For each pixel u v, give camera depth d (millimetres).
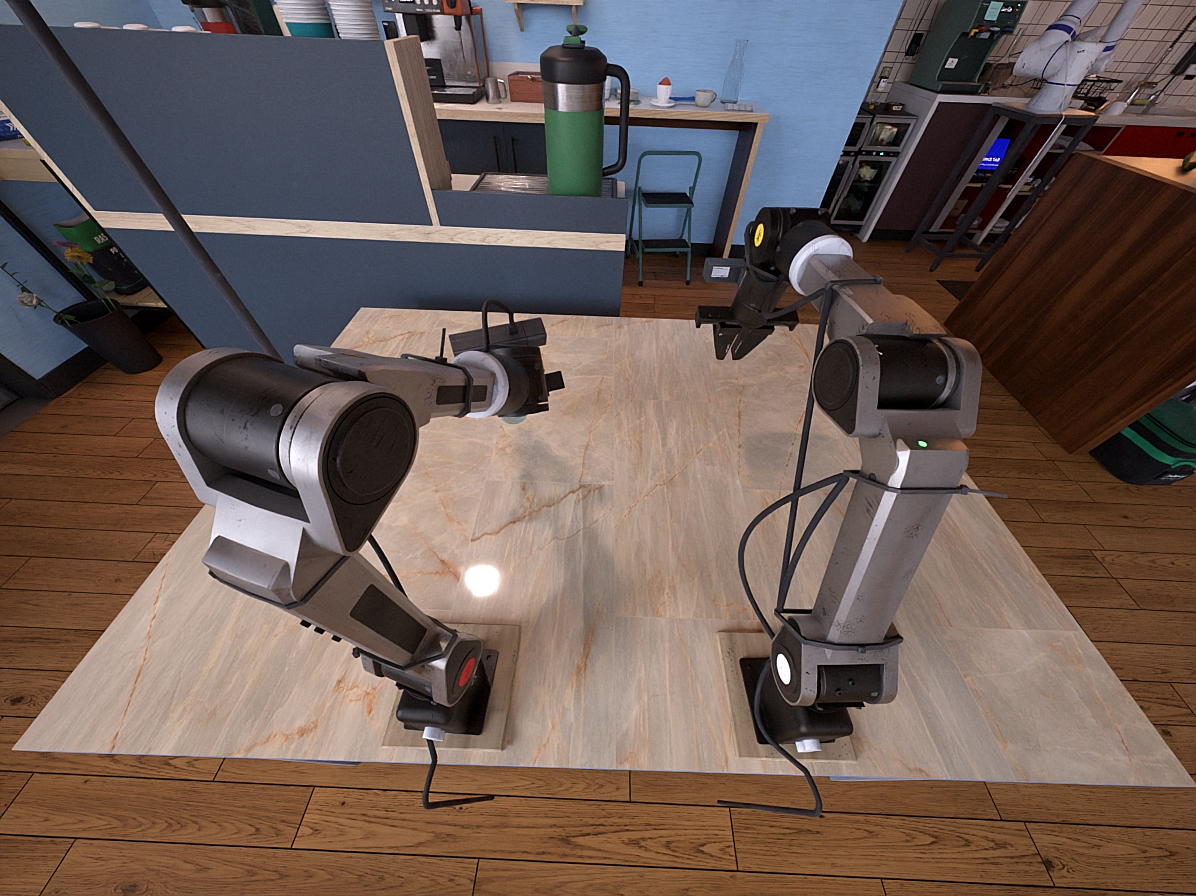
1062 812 1006
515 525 635
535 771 1030
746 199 2779
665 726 467
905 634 542
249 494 192
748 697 476
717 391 864
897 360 286
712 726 468
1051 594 585
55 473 1595
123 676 484
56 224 1806
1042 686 505
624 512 657
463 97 2038
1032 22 2814
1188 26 2747
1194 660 1252
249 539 190
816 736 394
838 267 368
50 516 1469
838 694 359
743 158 2377
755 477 712
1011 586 591
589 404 826
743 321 565
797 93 2350
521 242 1038
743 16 2125
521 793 1001
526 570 587
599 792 1006
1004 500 1637
